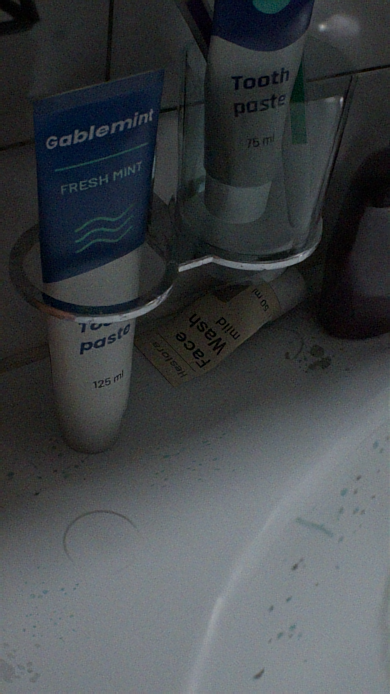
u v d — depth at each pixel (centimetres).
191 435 49.3
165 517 45.2
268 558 44.8
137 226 40.3
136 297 43.0
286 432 50.1
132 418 49.7
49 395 50.2
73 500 45.3
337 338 56.1
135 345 53.7
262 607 44.0
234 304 54.1
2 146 42.5
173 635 40.4
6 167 43.2
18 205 45.1
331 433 50.4
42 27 39.4
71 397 44.3
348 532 51.1
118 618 40.8
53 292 40.0
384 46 52.3
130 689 38.2
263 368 53.6
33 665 38.5
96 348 42.5
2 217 45.0
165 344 53.8
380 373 54.3
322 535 48.9
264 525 45.6
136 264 41.6
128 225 39.7
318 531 48.5
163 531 44.6
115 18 41.3
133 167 38.2
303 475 48.2
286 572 46.0
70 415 45.2
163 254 41.8
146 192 39.7
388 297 54.0
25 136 42.7
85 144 36.1
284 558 45.9
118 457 47.6
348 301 53.7
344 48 50.6
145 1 41.5
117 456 47.7
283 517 46.3
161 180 49.4
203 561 43.5
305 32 38.7
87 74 42.4
